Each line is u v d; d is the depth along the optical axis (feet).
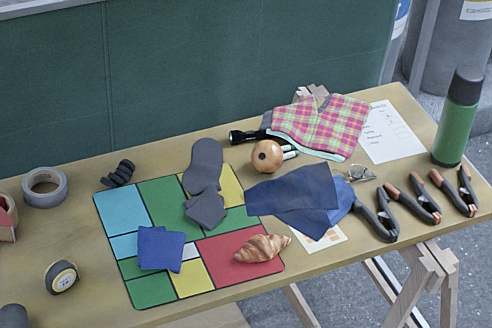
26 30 6.628
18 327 5.511
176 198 6.630
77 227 6.378
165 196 6.638
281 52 7.875
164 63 7.401
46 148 7.483
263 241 6.192
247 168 6.921
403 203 6.748
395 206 6.720
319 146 7.097
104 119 7.519
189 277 6.100
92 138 7.612
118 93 7.405
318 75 8.263
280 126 7.124
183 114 7.889
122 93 7.422
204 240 6.349
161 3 6.972
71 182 6.698
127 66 7.247
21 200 6.534
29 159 7.478
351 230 6.517
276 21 7.609
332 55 8.168
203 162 6.914
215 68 7.640
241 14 7.389
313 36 7.907
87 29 6.846
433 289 6.464
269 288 6.161
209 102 7.885
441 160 7.021
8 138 7.219
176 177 6.789
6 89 6.903
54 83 7.059
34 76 6.940
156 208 6.545
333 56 8.182
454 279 6.496
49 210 6.480
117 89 7.372
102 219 6.435
